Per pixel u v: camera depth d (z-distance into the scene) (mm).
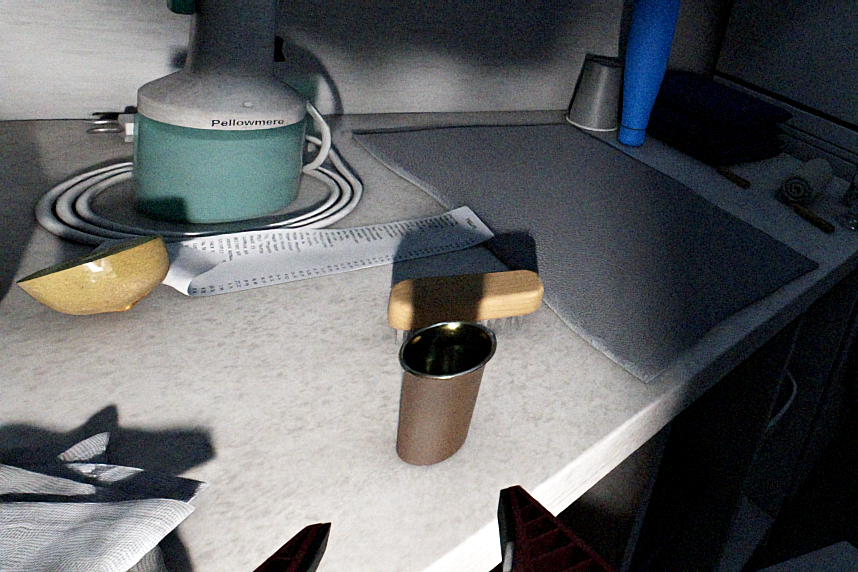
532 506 136
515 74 831
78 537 191
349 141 582
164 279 325
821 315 1052
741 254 595
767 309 509
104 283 281
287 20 572
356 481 254
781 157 1058
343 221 444
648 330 419
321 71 615
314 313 343
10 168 386
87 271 276
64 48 453
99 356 275
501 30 786
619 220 586
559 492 294
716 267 550
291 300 348
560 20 867
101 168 407
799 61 1124
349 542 230
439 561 234
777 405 1061
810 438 1142
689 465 815
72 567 181
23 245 326
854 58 1062
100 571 182
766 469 1130
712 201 729
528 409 322
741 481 797
